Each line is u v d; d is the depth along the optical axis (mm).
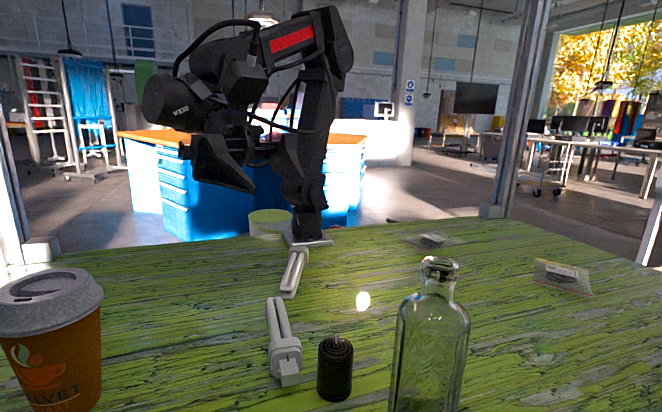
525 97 841
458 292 529
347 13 15516
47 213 3588
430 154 10214
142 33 13253
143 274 551
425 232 794
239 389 332
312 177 645
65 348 269
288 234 714
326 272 579
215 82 470
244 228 3211
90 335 287
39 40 11319
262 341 401
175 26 13562
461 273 593
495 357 388
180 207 2819
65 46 12643
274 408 312
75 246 2787
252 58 400
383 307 481
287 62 15271
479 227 843
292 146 459
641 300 524
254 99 438
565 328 447
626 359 392
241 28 14291
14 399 312
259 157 471
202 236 2892
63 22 12438
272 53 522
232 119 438
